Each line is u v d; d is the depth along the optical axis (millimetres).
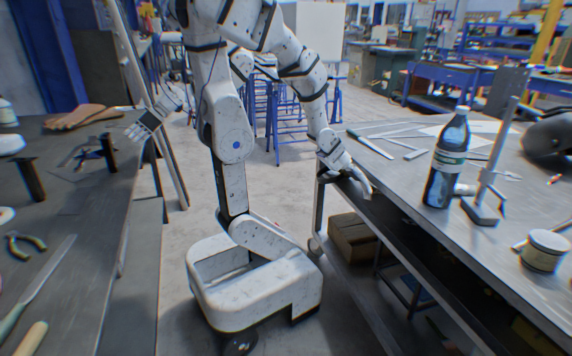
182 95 1280
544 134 1248
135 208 2133
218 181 1281
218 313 1291
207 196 2758
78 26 2528
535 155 1292
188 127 4401
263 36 845
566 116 1191
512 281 716
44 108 2417
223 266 1627
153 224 1976
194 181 2999
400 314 1414
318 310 1656
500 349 798
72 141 1488
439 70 4619
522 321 819
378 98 6123
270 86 3558
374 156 1338
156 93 6065
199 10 847
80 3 2469
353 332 1599
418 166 1256
